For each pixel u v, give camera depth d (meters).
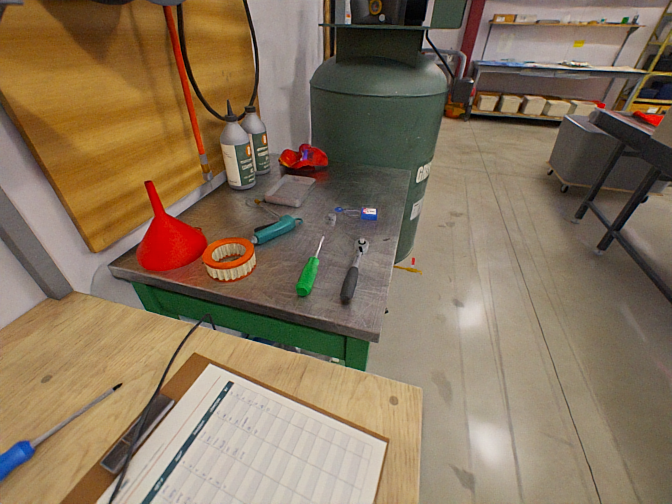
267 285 0.594
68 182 0.541
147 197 0.711
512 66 4.650
